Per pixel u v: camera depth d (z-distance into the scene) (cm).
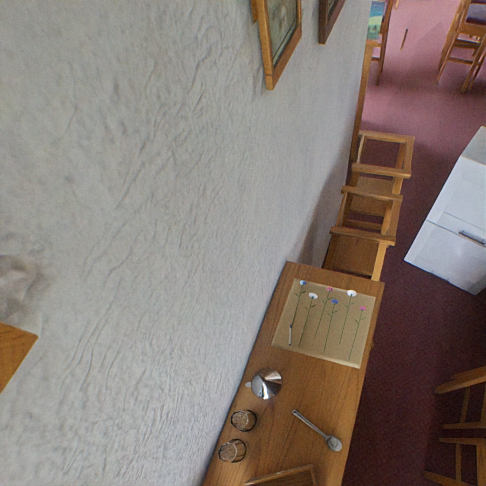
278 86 51.1
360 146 126.2
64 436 26.1
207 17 30.1
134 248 28.5
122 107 23.3
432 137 241.6
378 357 171.4
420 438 154.7
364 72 175.1
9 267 18.6
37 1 16.5
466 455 151.5
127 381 32.6
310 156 86.5
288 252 91.8
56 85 18.4
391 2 216.1
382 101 259.5
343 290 85.3
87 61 19.8
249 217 54.2
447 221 152.6
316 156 94.1
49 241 20.6
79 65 19.4
